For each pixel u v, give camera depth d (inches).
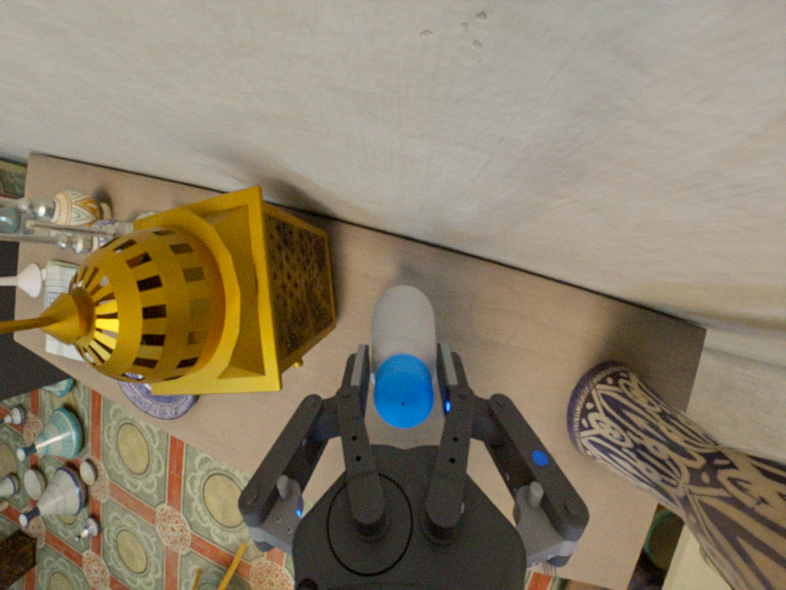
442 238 13.48
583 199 4.34
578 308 14.89
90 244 14.97
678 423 9.67
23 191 65.20
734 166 2.24
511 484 4.36
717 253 4.22
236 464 18.59
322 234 15.05
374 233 16.53
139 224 8.64
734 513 6.51
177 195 18.52
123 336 5.01
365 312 16.78
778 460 6.77
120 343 5.01
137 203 19.12
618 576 14.84
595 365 14.82
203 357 6.87
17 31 3.29
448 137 3.88
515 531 3.21
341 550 3.26
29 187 21.23
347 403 5.37
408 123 3.83
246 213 7.94
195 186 19.90
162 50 3.25
